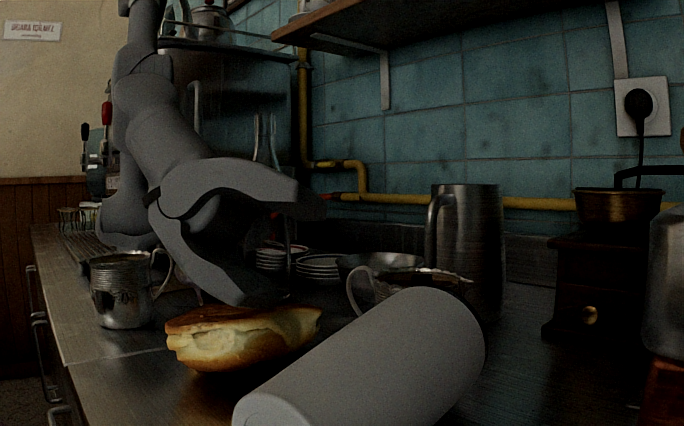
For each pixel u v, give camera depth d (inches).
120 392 12.27
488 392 12.55
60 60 82.67
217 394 12.79
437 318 10.57
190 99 33.54
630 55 20.76
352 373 8.17
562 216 24.95
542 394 11.96
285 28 31.00
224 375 14.25
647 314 5.86
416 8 25.79
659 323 5.52
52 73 81.79
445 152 31.65
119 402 11.61
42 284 25.63
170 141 14.73
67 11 82.24
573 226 24.40
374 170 37.31
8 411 62.38
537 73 25.61
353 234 38.48
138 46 18.63
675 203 18.27
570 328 16.27
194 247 13.06
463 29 29.36
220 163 13.03
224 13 39.33
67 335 16.80
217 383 13.58
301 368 8.32
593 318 14.50
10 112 76.31
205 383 13.53
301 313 15.26
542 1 22.96
